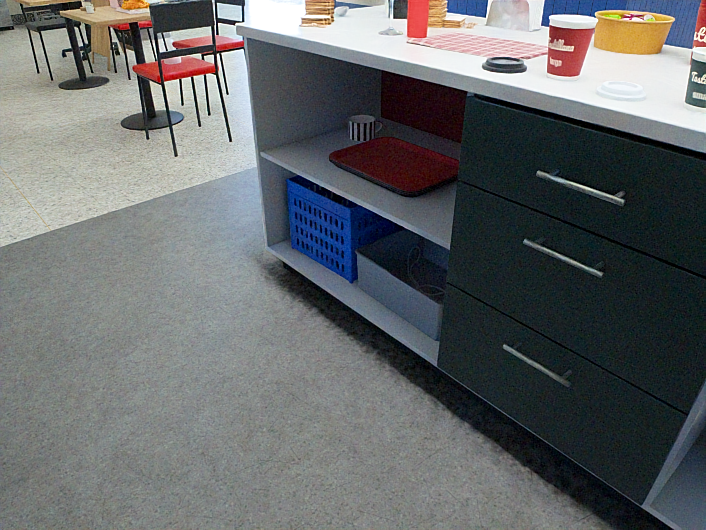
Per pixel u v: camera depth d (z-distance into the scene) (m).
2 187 2.863
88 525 1.238
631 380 1.046
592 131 0.925
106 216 2.565
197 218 2.542
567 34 0.984
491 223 1.173
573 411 1.189
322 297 2.004
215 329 1.848
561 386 1.190
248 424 1.497
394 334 1.648
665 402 1.012
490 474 1.357
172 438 1.455
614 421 1.113
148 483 1.336
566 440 1.237
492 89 1.046
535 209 1.084
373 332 1.833
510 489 1.320
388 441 1.447
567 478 1.344
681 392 0.974
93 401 1.567
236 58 5.572
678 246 0.884
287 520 1.253
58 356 1.731
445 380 1.637
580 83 1.019
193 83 3.509
